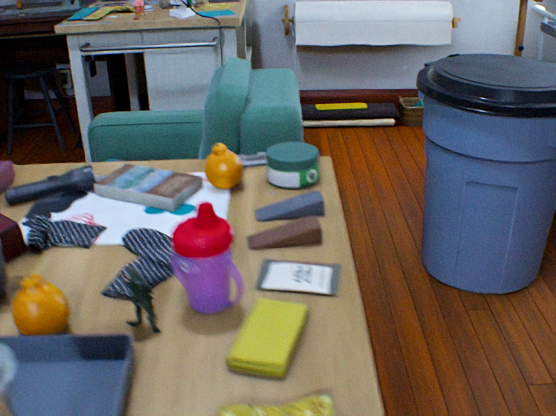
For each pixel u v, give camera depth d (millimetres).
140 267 870
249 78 1605
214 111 1494
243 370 680
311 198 1014
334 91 3658
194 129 1925
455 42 3535
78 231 970
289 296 816
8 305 802
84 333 749
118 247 938
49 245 936
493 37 3520
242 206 1054
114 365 691
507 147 1764
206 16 2067
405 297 2051
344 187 2830
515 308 1974
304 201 1010
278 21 3473
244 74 1615
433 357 1776
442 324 1914
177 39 2128
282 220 1007
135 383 670
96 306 801
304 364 695
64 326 740
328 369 687
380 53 3565
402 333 1881
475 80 1783
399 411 1588
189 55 2155
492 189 1858
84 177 1090
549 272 2157
